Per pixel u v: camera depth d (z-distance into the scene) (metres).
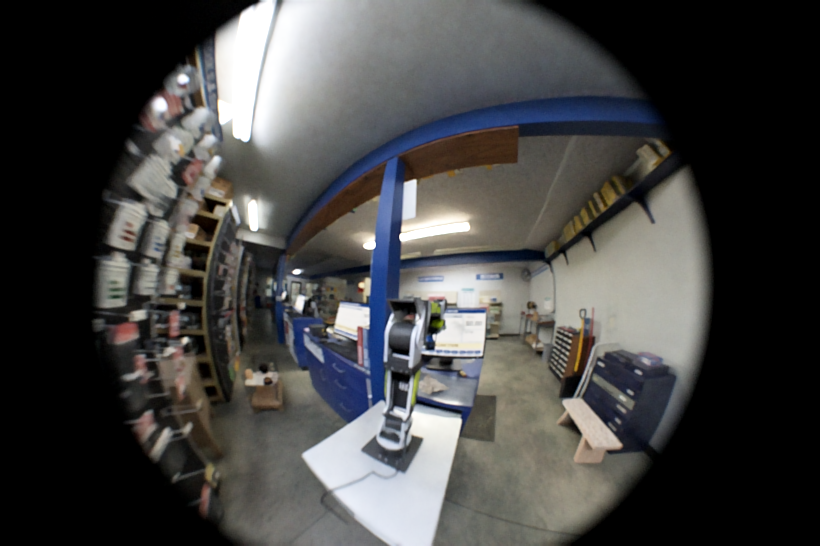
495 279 4.666
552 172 0.486
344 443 0.179
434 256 4.115
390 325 0.270
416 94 0.294
